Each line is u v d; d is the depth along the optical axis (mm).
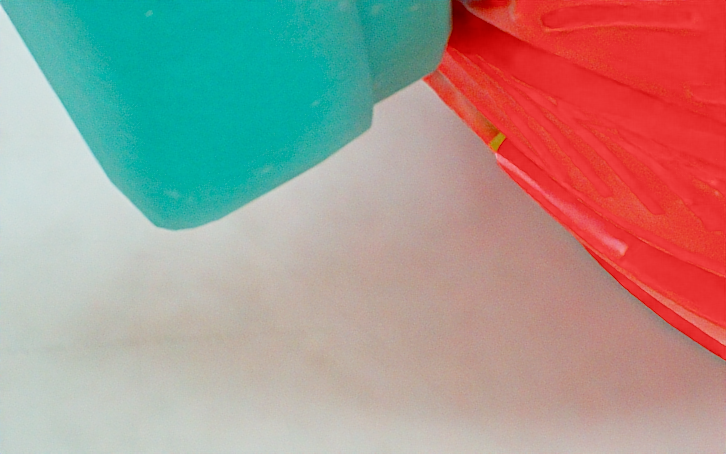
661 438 98
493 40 57
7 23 105
